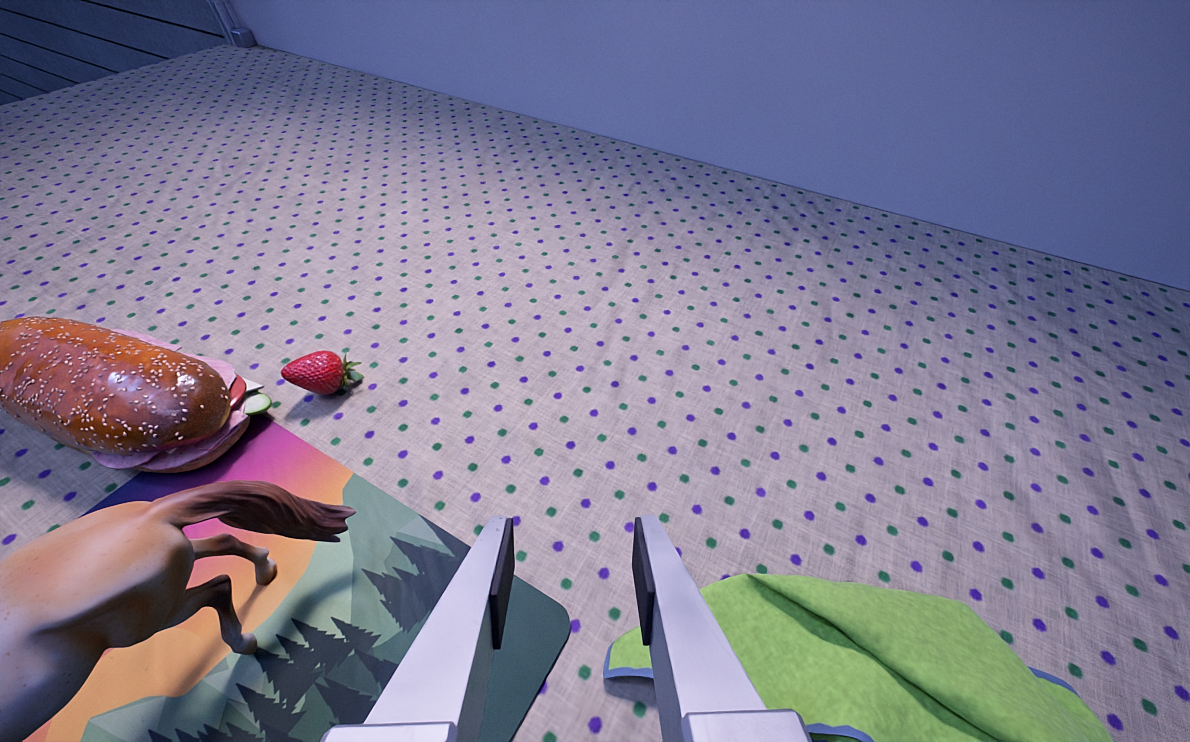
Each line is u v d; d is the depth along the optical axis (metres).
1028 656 0.281
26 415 0.319
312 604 0.291
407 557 0.310
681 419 0.388
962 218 0.565
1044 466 0.365
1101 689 0.271
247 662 0.270
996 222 0.550
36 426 0.324
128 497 0.334
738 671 0.105
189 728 0.251
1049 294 0.499
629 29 0.609
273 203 0.589
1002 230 0.553
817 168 0.607
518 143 0.708
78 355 0.320
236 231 0.549
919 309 0.481
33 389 0.312
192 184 0.615
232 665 0.269
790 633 0.285
